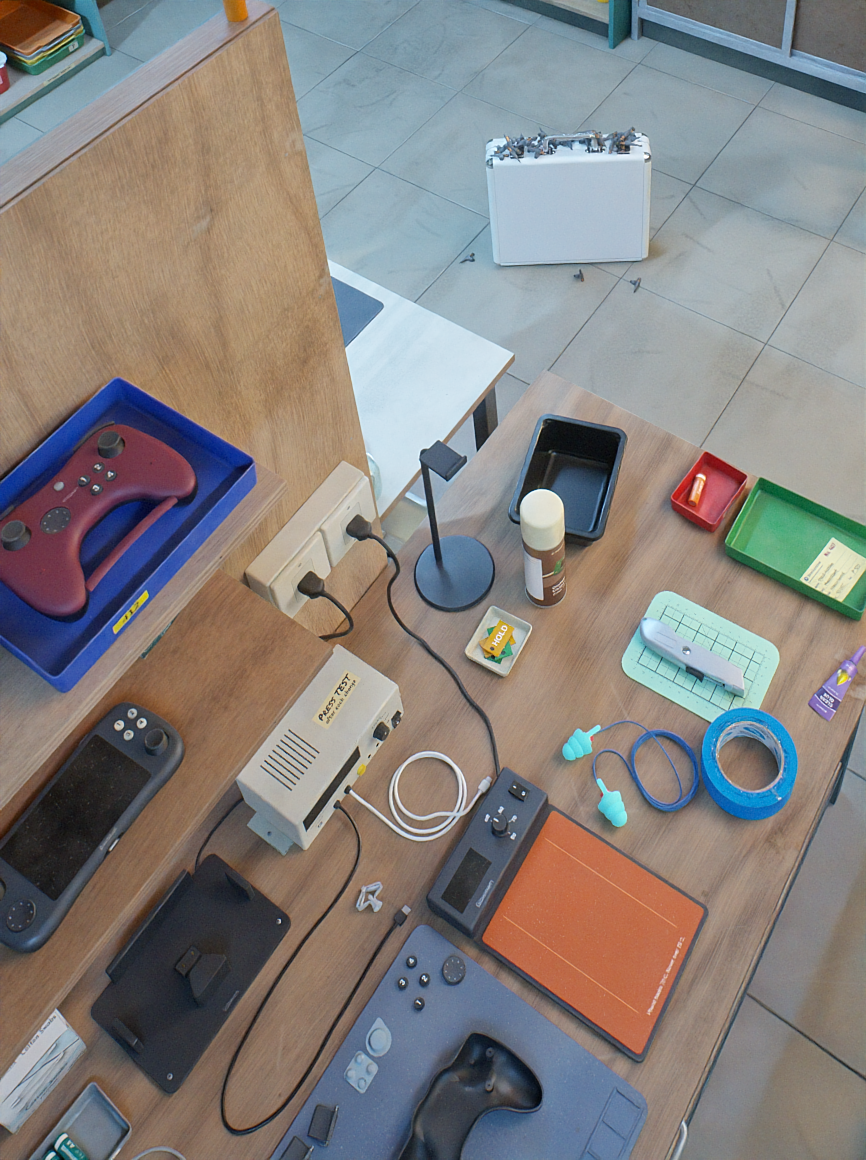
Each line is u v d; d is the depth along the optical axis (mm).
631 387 2864
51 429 1066
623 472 1828
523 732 1539
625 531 1752
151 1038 1300
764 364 2902
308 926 1381
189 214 1130
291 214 1265
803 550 1716
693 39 3828
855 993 1929
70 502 981
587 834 1436
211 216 1157
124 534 997
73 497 984
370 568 1688
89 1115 1254
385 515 1798
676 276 3131
